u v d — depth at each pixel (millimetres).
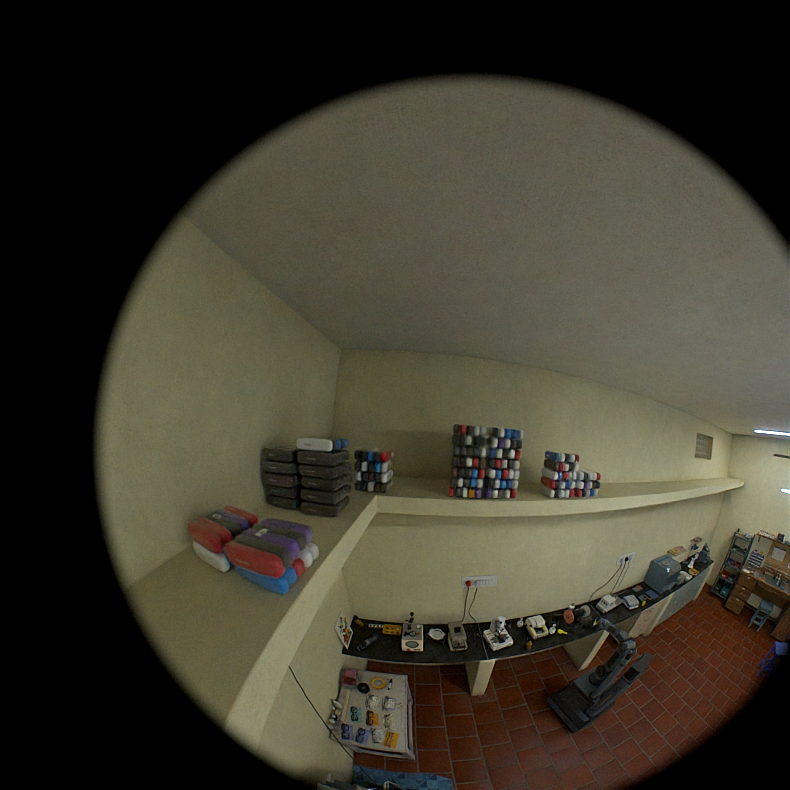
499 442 1098
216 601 156
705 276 238
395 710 718
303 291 540
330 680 721
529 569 1651
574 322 764
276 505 634
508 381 1464
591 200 204
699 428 1946
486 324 910
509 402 1479
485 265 503
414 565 1486
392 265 497
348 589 1418
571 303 632
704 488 1513
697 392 1118
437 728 834
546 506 1151
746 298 184
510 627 1580
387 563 1451
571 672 1458
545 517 1617
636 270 364
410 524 1452
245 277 313
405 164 156
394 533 1439
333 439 707
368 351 1290
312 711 377
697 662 804
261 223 167
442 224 343
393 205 266
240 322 381
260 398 586
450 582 1548
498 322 878
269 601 241
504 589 1636
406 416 1379
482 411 1456
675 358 779
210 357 300
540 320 806
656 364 935
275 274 390
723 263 154
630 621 1670
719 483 1739
